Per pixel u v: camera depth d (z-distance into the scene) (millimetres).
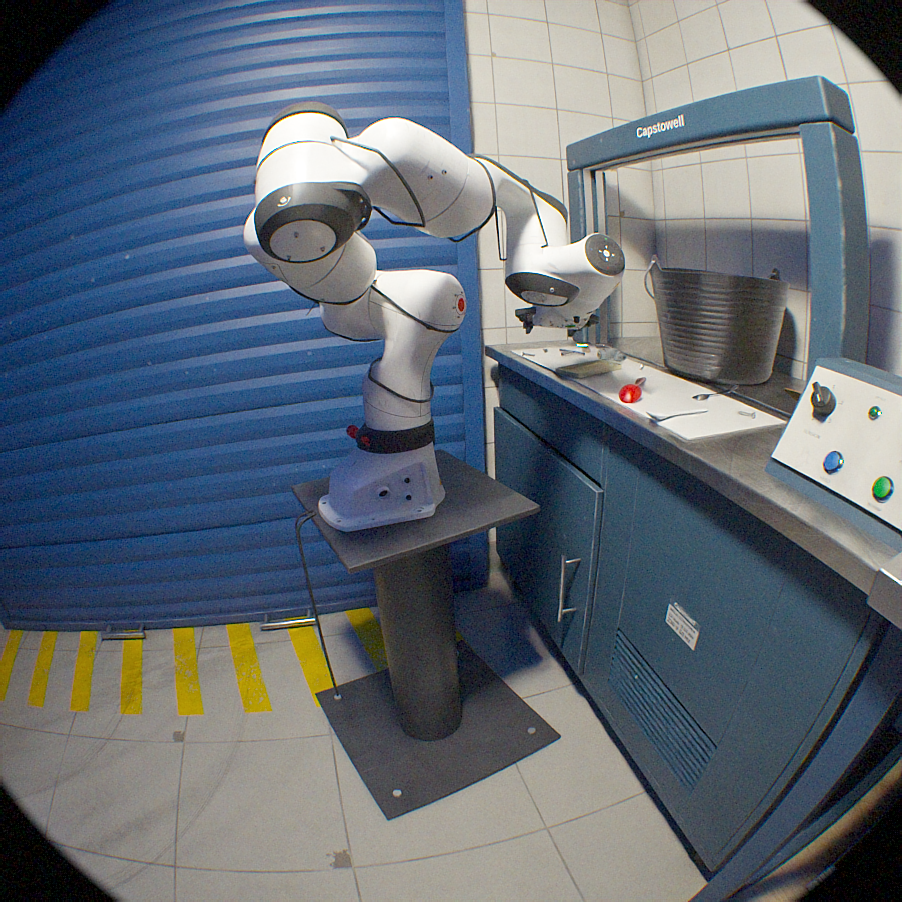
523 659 1352
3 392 1091
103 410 1223
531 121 1314
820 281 596
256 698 1202
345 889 683
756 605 554
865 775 694
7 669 1081
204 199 1134
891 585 229
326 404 1393
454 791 935
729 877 376
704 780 636
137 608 1419
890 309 735
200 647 1383
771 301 867
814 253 592
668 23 1077
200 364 1269
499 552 1608
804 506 469
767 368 951
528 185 699
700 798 639
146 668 1256
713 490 634
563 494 1086
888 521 373
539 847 781
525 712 1148
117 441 1253
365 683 1265
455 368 1458
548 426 1164
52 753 838
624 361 1169
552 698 1201
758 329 892
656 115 860
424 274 750
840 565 388
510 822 852
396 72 1145
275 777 955
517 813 873
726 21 856
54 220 1001
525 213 734
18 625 1279
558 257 713
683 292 930
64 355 1139
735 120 656
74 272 1077
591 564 993
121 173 1034
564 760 1003
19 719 903
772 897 402
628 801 862
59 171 955
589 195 1265
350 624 1525
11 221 945
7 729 845
